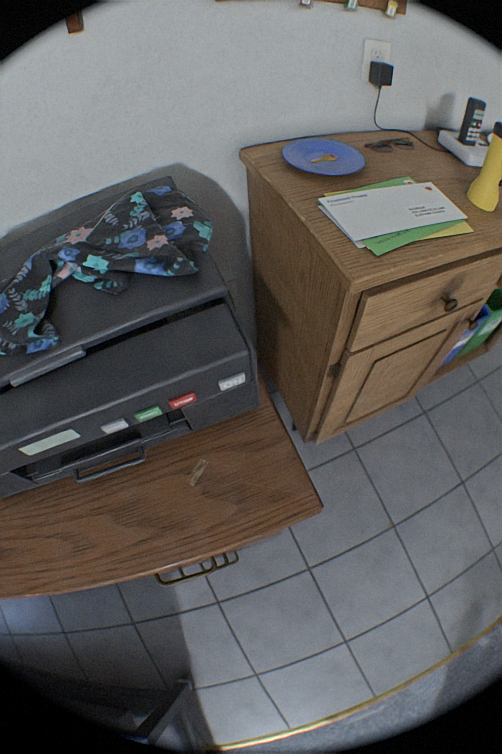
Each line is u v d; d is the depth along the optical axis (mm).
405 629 868
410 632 859
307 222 497
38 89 350
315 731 671
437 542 1014
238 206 766
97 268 386
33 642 815
